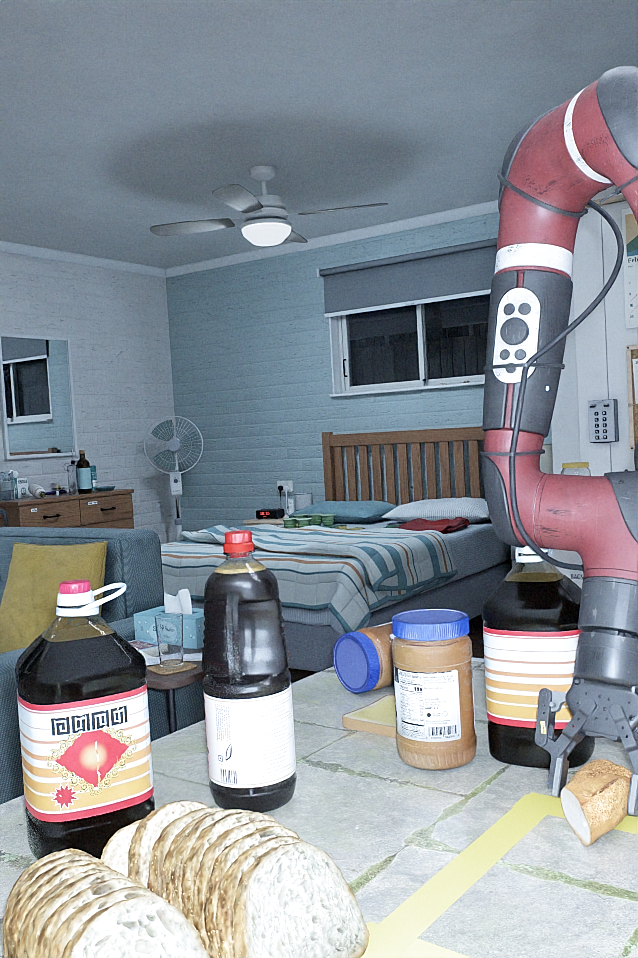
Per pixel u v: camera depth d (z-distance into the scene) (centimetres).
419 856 84.6
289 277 614.8
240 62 311.1
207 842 70.3
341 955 66.6
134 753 88.0
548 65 329.2
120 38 287.8
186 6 269.1
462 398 549.4
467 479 551.6
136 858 73.4
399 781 102.8
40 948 59.4
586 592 94.4
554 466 308.9
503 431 101.4
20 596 276.0
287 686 97.9
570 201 100.7
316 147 407.6
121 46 293.5
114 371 634.8
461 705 104.8
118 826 87.0
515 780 101.2
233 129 377.8
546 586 104.3
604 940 69.4
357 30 291.6
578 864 81.4
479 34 299.8
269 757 95.5
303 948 64.6
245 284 636.6
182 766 111.5
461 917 73.7
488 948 69.1
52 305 591.0
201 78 322.9
